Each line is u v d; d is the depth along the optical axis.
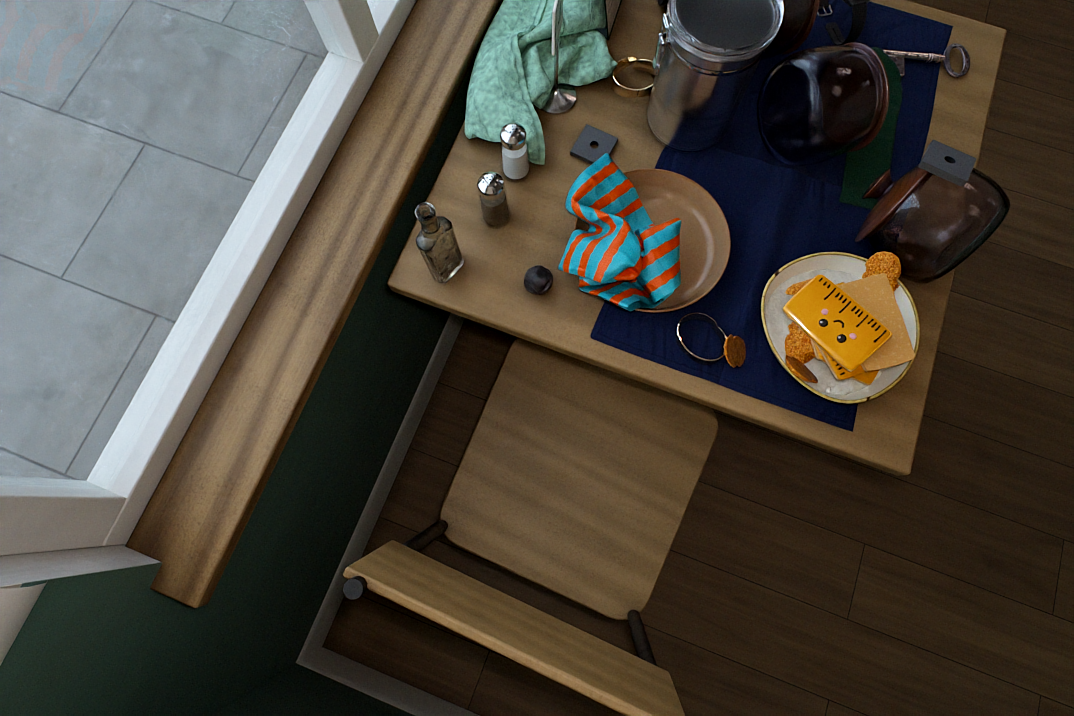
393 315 1.038
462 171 0.794
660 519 0.951
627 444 0.982
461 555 1.371
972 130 0.806
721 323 0.735
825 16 0.855
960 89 0.822
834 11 0.856
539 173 0.793
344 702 1.112
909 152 0.796
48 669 0.527
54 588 0.500
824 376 0.681
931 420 1.444
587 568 0.933
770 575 1.355
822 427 0.703
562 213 0.777
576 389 1.007
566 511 0.955
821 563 1.361
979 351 1.488
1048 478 1.407
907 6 0.859
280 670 1.128
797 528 1.382
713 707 1.287
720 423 1.446
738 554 1.368
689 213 0.767
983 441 1.431
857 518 1.386
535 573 0.931
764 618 1.332
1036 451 1.424
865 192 0.710
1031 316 1.511
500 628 0.605
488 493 0.963
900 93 0.818
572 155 0.798
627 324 0.737
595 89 0.826
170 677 0.739
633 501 0.959
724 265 0.716
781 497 1.400
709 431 0.987
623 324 0.737
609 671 0.618
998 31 0.847
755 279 0.740
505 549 0.941
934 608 1.335
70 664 0.553
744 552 1.369
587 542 0.943
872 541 1.373
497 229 0.772
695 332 0.733
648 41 0.846
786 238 0.764
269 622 0.989
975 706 1.284
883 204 0.678
